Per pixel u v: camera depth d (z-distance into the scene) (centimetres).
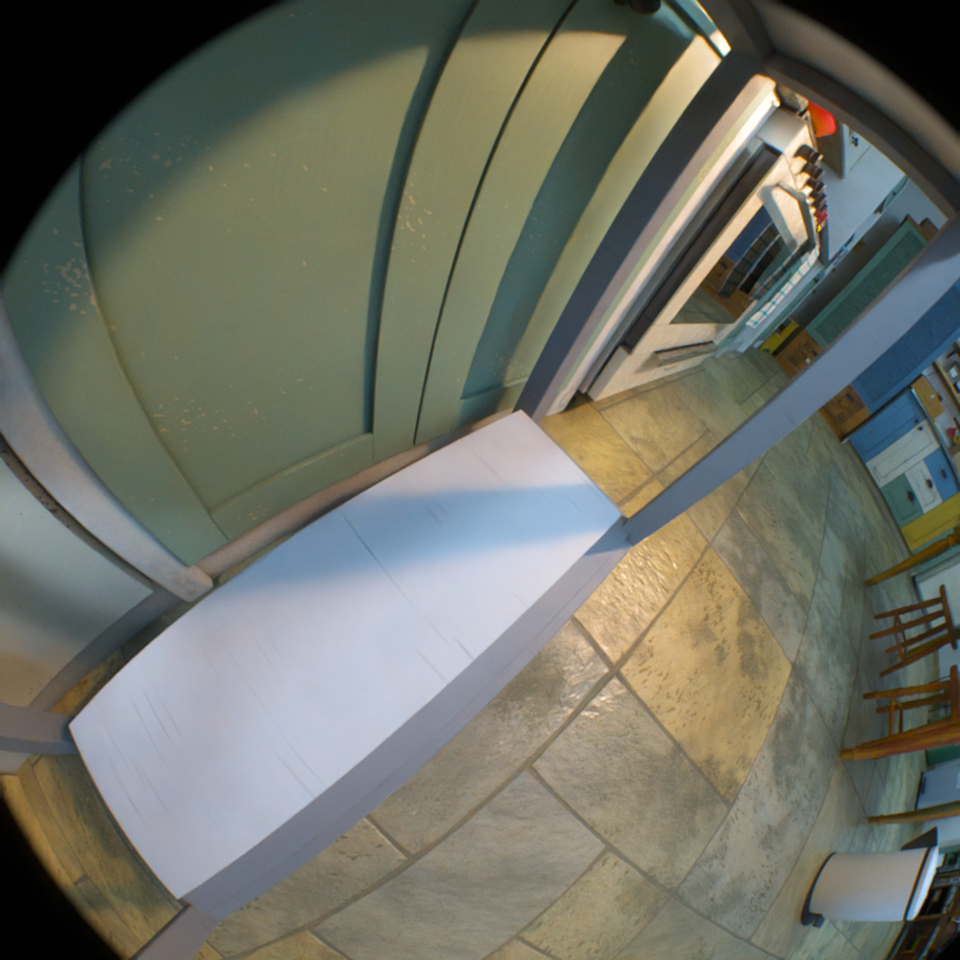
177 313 13.1
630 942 34.7
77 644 17.6
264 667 21.7
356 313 26.2
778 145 21.7
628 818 48.1
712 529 88.9
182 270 10.9
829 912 34.4
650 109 17.1
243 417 25.7
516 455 40.2
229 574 42.6
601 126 18.6
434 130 13.4
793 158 23.7
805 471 145.0
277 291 18.6
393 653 26.4
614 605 66.5
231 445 26.8
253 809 16.1
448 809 40.7
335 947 21.8
